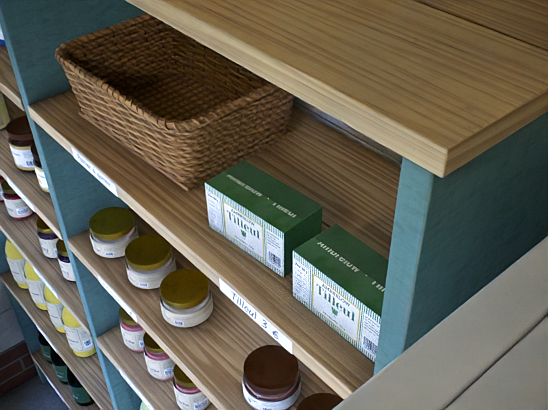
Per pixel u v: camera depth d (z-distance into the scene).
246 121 0.921
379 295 0.668
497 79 0.491
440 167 0.435
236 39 0.551
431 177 0.451
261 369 0.976
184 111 1.066
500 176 0.527
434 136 0.434
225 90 1.099
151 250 1.174
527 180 0.570
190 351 1.079
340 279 0.685
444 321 0.419
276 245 0.764
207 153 0.895
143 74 1.122
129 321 1.386
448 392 0.378
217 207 0.821
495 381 0.384
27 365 2.569
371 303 0.660
